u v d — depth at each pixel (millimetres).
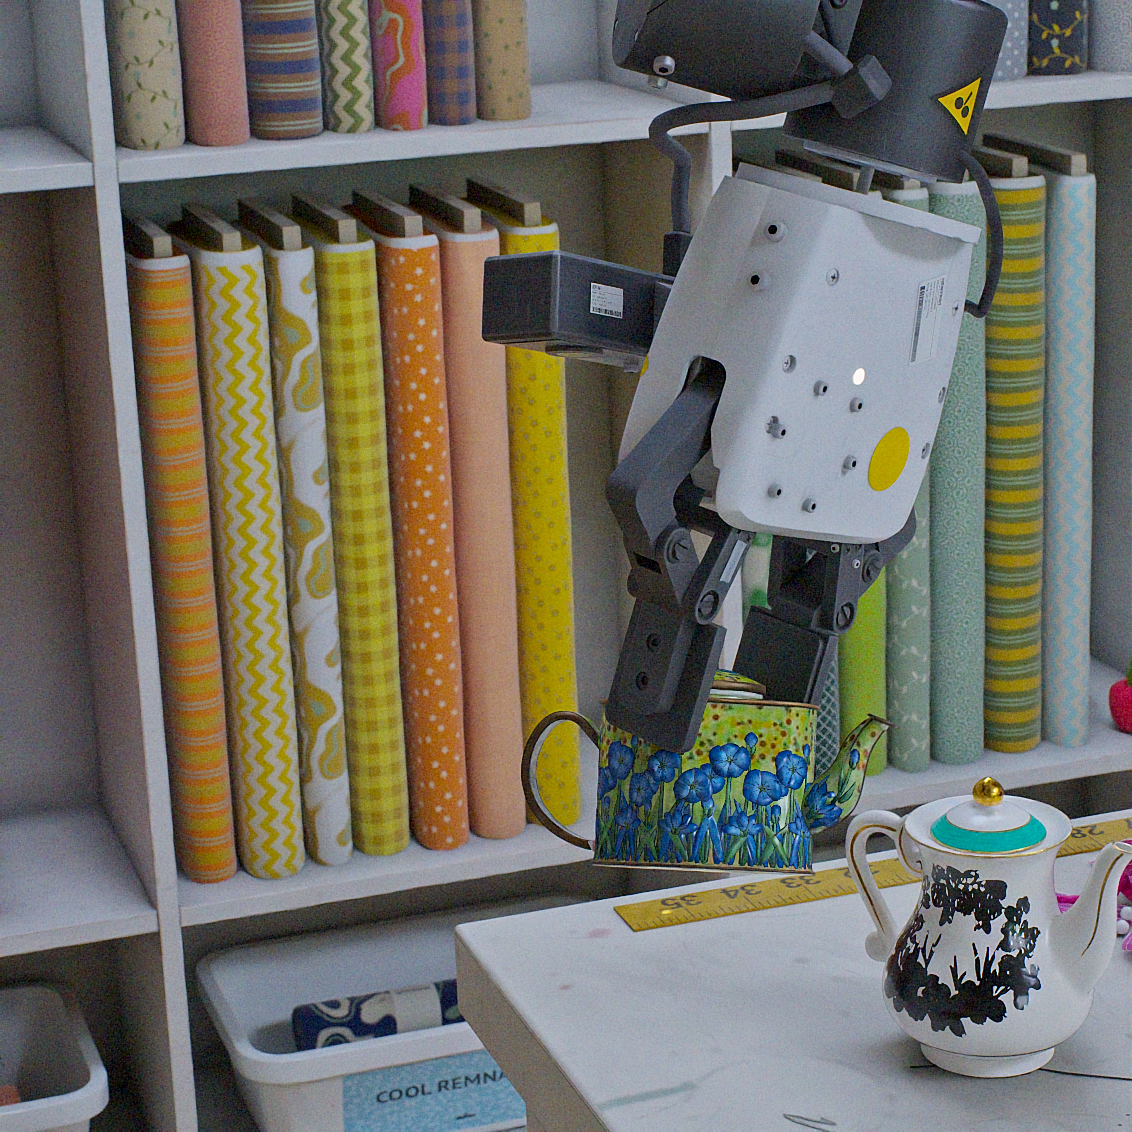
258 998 2795
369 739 2524
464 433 2479
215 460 2421
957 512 2652
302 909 2820
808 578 882
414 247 2406
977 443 2640
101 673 2603
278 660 2462
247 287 2366
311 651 2480
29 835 2642
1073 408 2662
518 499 2530
